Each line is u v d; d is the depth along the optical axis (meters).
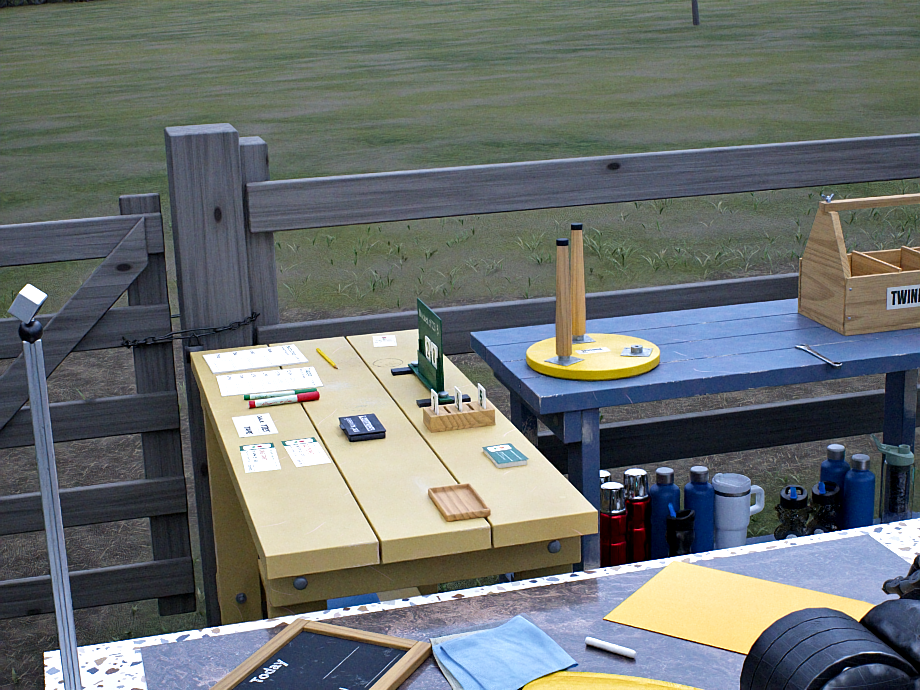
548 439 3.593
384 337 3.275
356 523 2.255
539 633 1.991
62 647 1.739
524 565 2.322
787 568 2.230
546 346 3.150
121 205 3.276
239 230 3.272
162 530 3.492
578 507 2.287
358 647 2.013
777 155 3.564
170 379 3.405
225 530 3.203
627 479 3.347
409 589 3.142
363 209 3.325
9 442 3.318
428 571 2.280
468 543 2.227
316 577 2.232
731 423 3.717
